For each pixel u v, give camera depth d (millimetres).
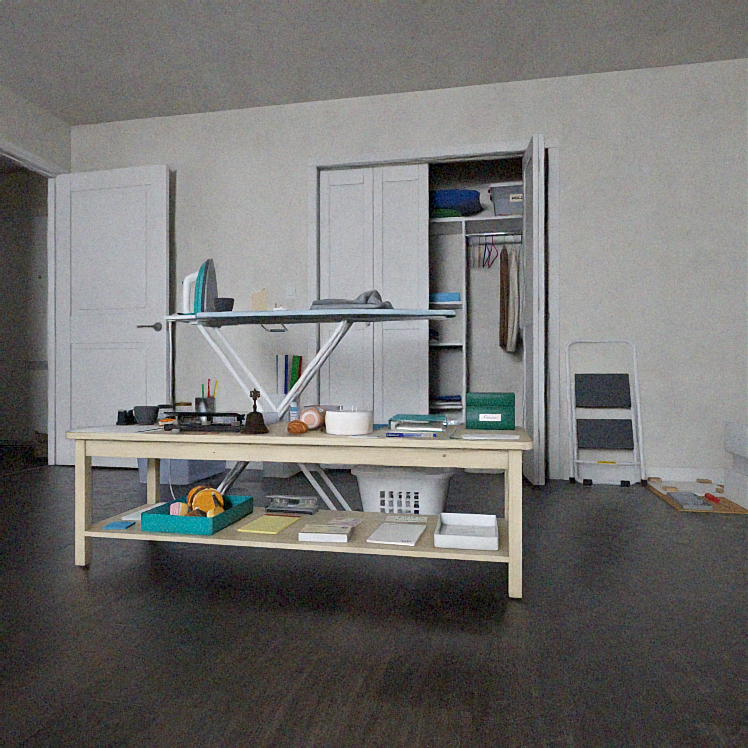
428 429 1865
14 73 3398
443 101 3583
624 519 2485
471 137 3548
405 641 1350
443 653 1292
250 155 3839
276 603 1576
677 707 1081
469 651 1301
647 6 2786
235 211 3860
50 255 4027
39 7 2789
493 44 3105
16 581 1747
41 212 4983
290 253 3783
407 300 3670
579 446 3240
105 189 3884
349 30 2978
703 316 3286
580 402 3305
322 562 1920
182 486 3235
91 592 1657
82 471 1874
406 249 3671
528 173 3379
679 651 1300
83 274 3918
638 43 3097
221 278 3880
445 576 1785
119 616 1492
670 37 3043
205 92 3629
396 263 3684
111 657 1275
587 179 3412
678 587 1690
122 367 3846
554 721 1038
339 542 1743
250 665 1239
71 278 3947
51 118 3931
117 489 3153
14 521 2463
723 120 3266
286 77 3447
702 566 1875
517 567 1598
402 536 1784
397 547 1692
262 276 3822
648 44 3107
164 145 3966
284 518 2010
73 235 3943
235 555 1995
